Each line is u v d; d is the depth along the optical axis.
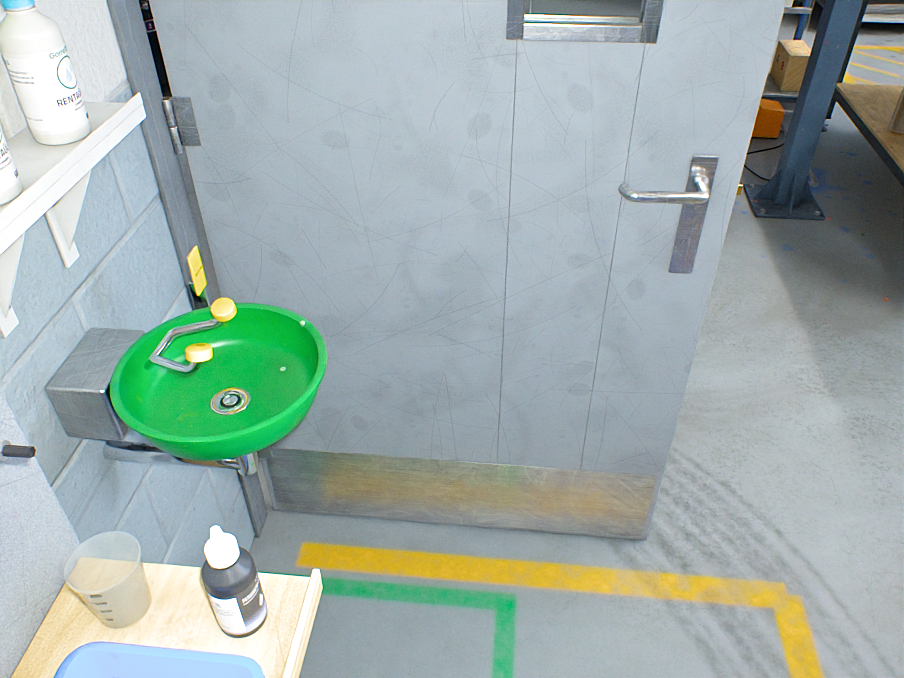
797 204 3.291
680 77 1.200
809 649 1.717
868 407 2.331
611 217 1.368
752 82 1.193
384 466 1.863
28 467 0.748
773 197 3.320
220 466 1.186
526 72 1.220
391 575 1.874
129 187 1.233
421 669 1.685
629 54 1.185
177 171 1.372
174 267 1.411
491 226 1.406
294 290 1.548
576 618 1.781
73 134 0.917
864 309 2.727
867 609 1.795
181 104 1.313
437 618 1.782
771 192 3.317
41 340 1.030
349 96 1.275
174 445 0.974
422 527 1.987
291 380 1.143
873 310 2.722
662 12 1.142
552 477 1.825
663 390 1.616
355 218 1.425
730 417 2.300
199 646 0.762
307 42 1.225
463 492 1.895
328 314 1.579
